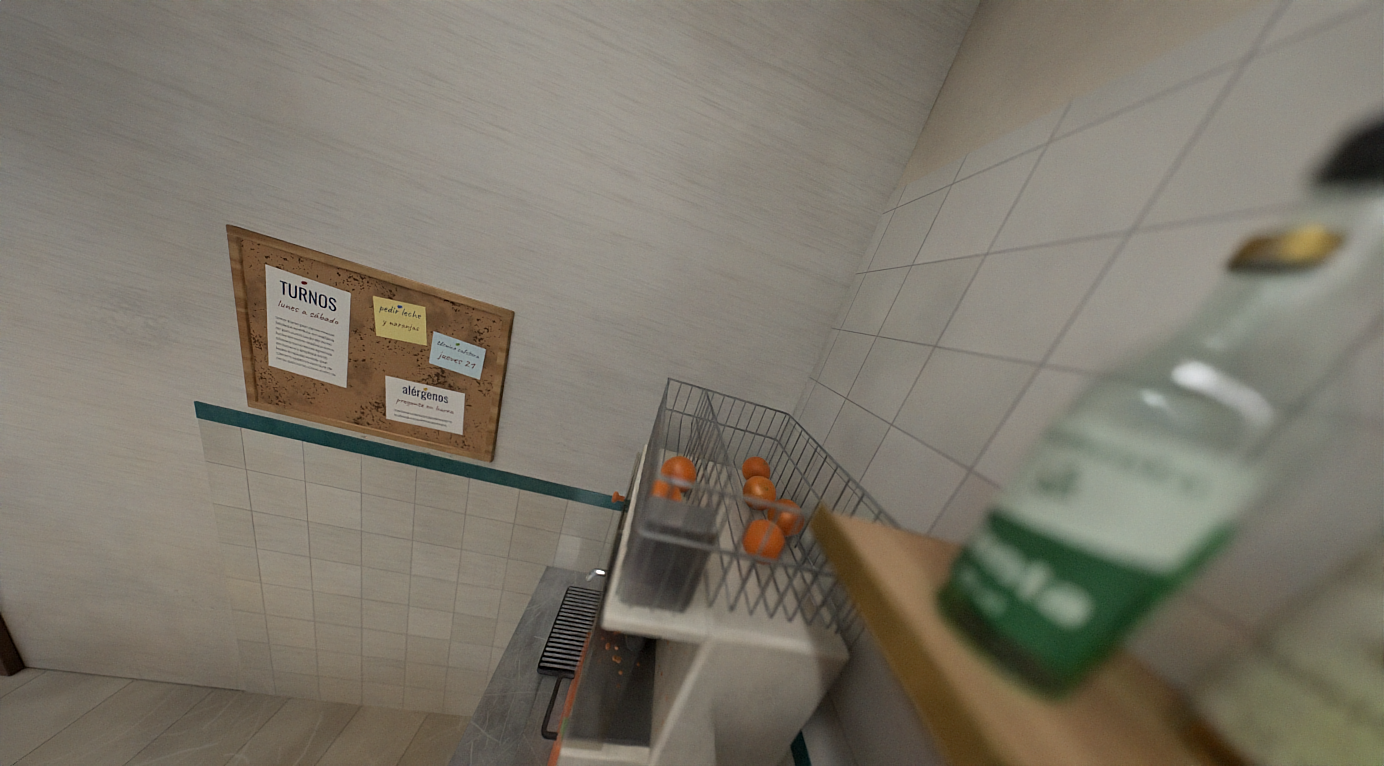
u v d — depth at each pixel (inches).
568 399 33.10
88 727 37.65
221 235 26.53
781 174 27.63
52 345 28.43
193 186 25.35
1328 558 7.17
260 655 41.78
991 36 22.46
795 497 29.73
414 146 25.39
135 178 24.95
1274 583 7.66
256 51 23.02
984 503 14.23
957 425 16.47
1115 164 13.09
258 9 22.32
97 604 37.76
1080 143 14.61
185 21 22.29
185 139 24.37
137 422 31.11
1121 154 12.99
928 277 21.37
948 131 24.00
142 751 37.31
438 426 32.64
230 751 39.15
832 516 10.55
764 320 31.68
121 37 22.35
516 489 36.03
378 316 28.88
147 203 25.52
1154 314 10.83
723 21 24.09
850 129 26.86
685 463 21.43
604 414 33.89
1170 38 12.76
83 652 39.98
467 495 35.89
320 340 29.24
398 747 43.55
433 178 26.16
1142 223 11.78
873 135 27.11
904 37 25.08
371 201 26.41
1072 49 16.52
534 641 31.66
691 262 29.50
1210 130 10.79
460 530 37.36
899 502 18.55
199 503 34.33
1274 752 5.52
